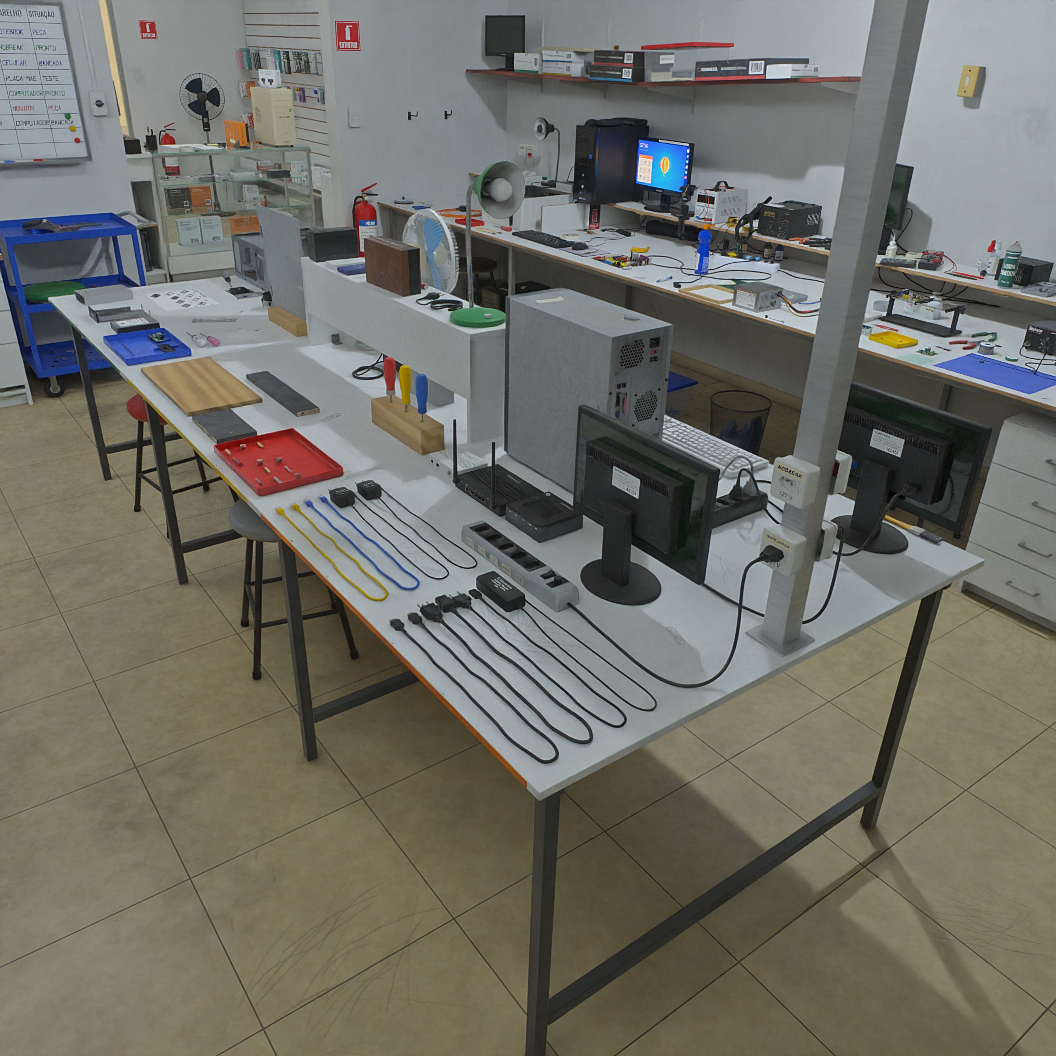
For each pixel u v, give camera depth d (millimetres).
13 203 4834
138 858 2179
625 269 4408
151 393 2706
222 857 2188
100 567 3348
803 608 1627
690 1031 1831
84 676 2784
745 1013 1868
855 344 1392
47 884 2107
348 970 1932
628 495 1716
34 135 4758
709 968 1956
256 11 9132
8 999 1856
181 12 9097
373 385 2814
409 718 2649
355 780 2424
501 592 1726
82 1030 1802
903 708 2125
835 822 2156
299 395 2679
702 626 1694
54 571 3316
